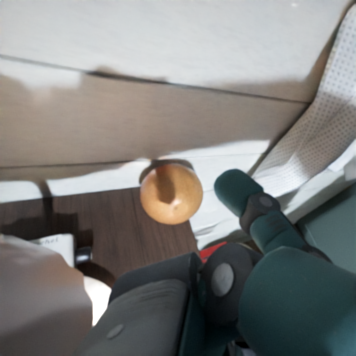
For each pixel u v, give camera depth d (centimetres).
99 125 24.1
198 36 20.1
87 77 19.5
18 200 29.5
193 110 27.8
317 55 28.0
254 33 22.0
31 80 18.2
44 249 11.7
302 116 36.1
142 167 33.7
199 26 19.4
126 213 34.1
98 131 24.8
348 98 27.9
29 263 9.7
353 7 22.6
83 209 31.8
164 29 18.5
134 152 30.1
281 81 29.5
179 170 31.5
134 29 17.7
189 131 30.9
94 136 25.1
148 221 34.9
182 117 28.0
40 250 11.3
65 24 16.0
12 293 7.8
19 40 15.9
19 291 8.1
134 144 28.8
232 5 19.0
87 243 29.7
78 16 15.9
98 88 20.6
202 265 5.2
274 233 8.5
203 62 22.6
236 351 7.1
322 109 29.0
